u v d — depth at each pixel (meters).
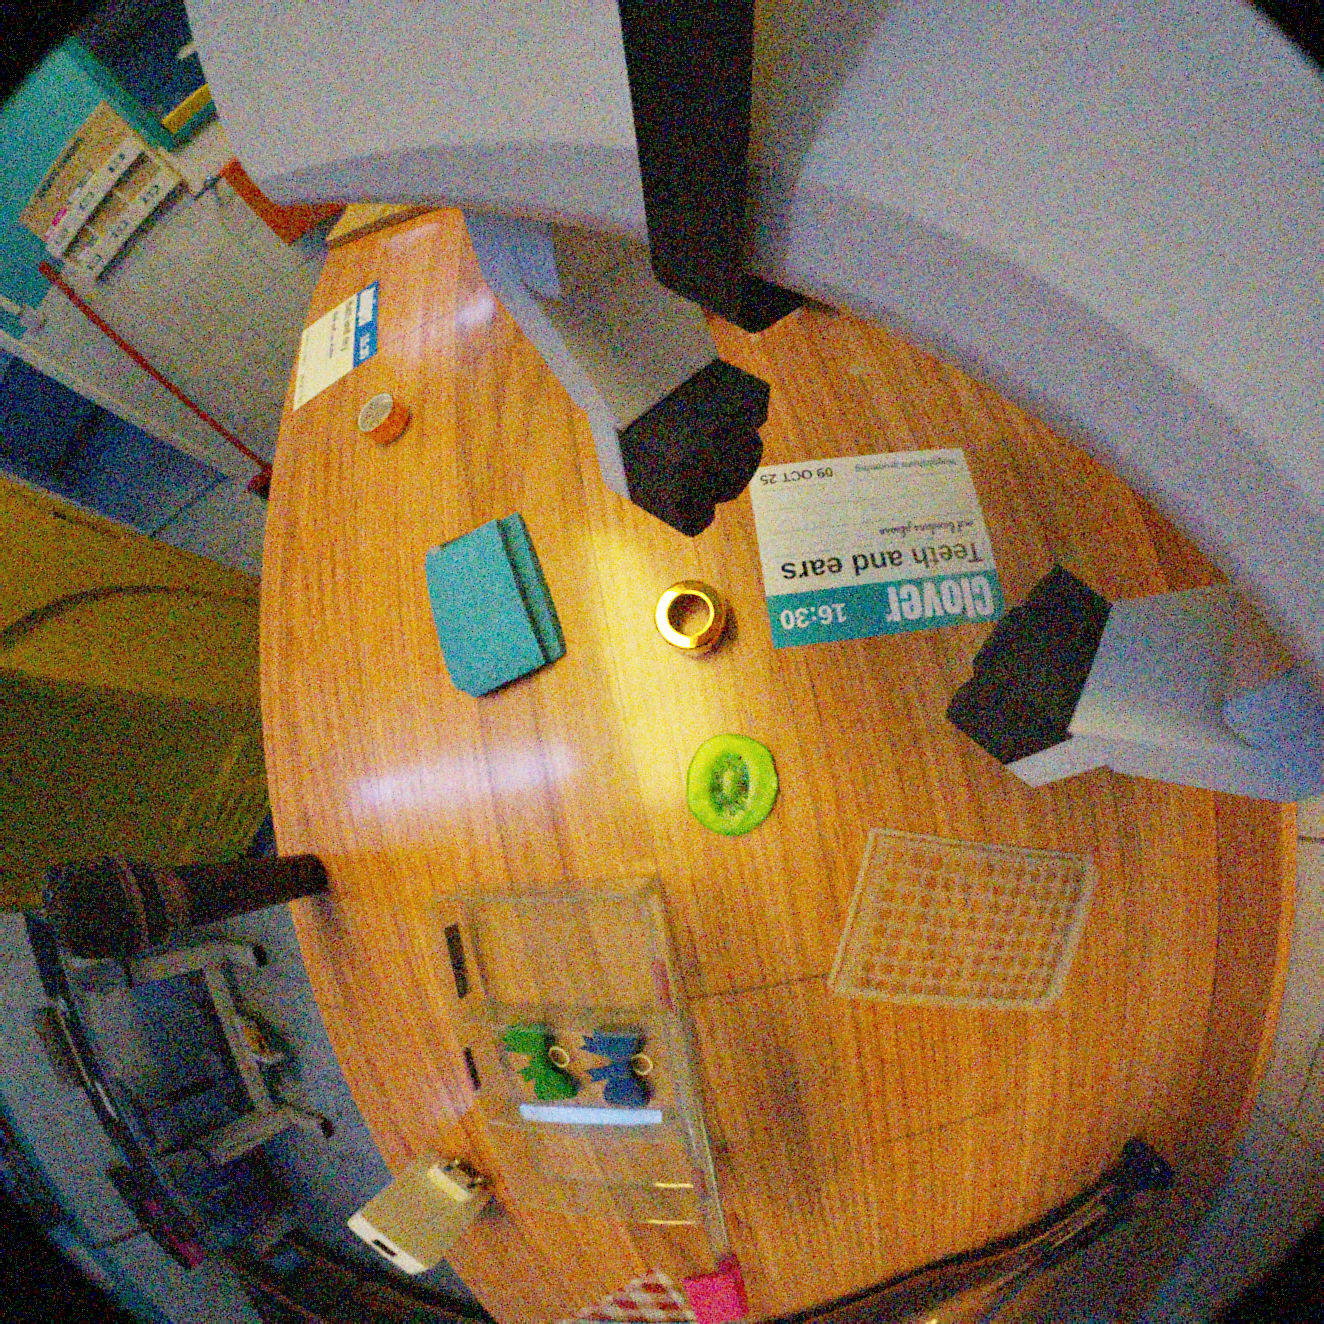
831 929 0.225
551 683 0.271
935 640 0.241
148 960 0.892
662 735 0.256
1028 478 0.245
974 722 0.053
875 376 0.271
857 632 0.248
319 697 0.298
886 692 0.241
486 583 0.271
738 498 0.271
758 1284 0.172
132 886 0.136
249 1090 1.025
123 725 0.632
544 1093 0.215
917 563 0.248
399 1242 0.138
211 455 1.447
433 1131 0.232
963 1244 0.155
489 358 0.323
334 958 0.266
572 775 0.260
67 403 1.517
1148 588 0.221
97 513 1.464
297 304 1.058
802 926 0.228
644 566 0.273
